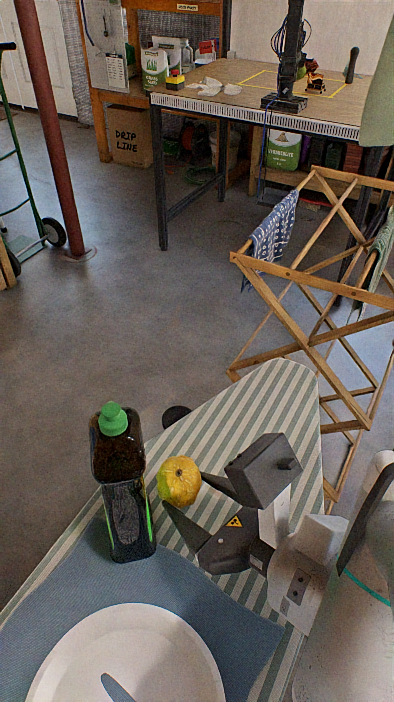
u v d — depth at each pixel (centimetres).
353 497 164.2
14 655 55.2
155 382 204.9
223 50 269.0
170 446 77.0
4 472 171.9
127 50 355.8
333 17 235.0
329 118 190.7
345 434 177.5
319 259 277.9
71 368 211.4
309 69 241.5
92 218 316.2
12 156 398.1
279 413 82.1
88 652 55.3
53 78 447.3
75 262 276.1
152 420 189.5
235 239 295.3
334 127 186.3
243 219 314.7
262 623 57.7
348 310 242.0
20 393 200.4
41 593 60.3
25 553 150.1
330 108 200.6
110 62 324.7
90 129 448.0
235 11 256.5
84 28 320.8
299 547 45.0
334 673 31.3
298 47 195.2
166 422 151.2
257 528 52.5
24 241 292.2
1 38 448.6
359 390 160.3
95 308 243.7
